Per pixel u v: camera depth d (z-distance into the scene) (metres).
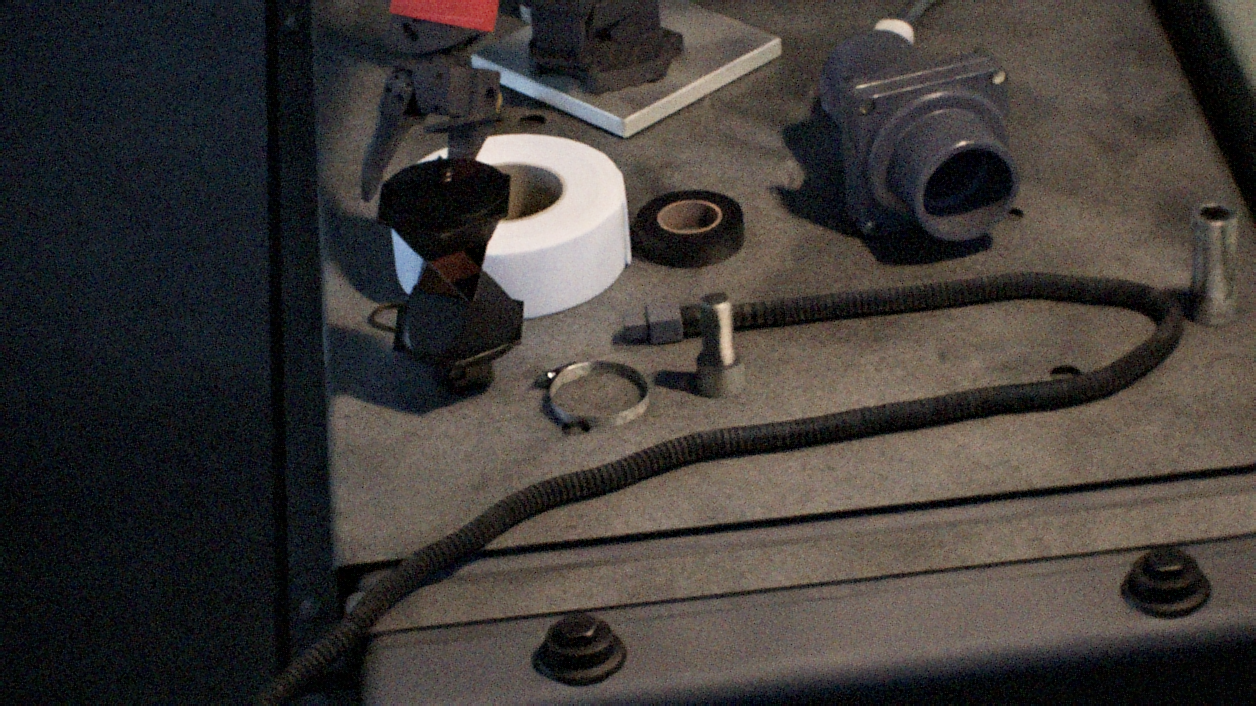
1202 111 2.735
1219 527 2.164
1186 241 2.424
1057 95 2.604
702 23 2.701
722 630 2.114
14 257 3.634
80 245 3.645
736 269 2.435
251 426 3.348
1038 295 2.381
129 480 3.287
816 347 2.348
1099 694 2.103
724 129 2.596
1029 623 2.098
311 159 2.765
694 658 2.093
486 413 2.310
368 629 2.131
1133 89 2.603
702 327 2.290
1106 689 2.102
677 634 2.114
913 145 2.395
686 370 2.336
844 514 2.202
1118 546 2.155
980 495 2.198
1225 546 2.153
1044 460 2.223
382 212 2.263
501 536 2.197
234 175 3.744
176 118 3.855
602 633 2.093
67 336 3.501
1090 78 2.621
